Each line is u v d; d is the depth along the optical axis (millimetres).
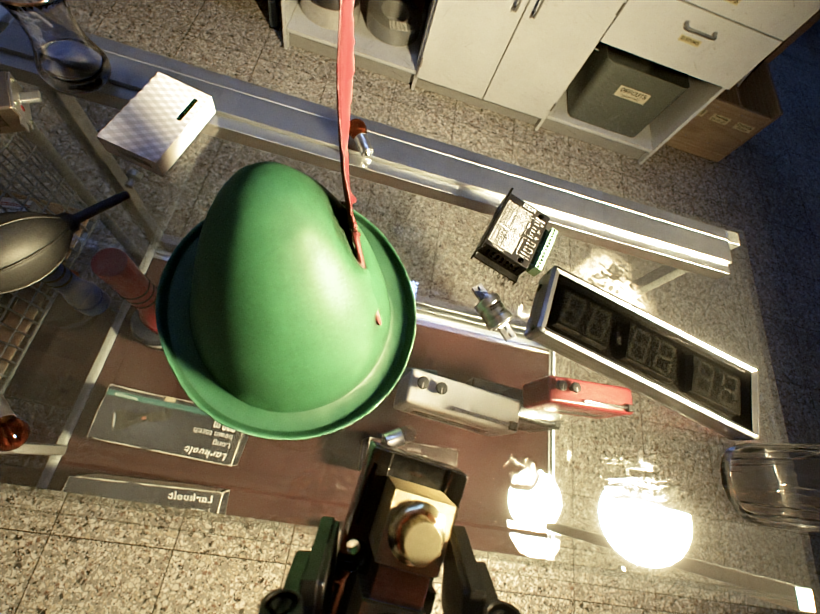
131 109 394
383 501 158
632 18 1427
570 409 632
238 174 279
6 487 1018
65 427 713
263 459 768
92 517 1037
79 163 1360
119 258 426
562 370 1514
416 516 143
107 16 1599
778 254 2046
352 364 341
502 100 1804
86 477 1064
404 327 400
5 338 702
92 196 778
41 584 970
